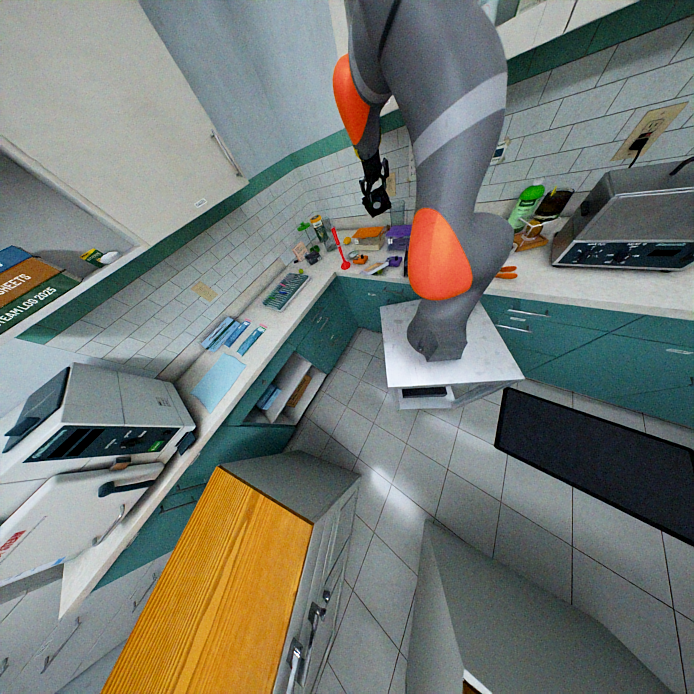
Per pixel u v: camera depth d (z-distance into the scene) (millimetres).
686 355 573
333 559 753
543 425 1031
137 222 582
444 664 430
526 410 1095
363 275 1043
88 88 446
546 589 740
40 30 383
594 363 780
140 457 619
